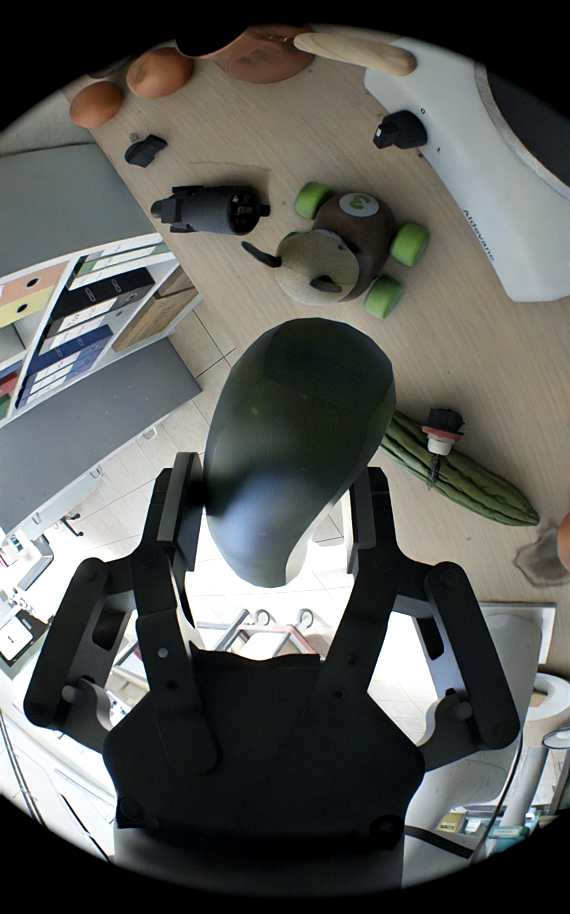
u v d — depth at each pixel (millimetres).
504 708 78
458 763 240
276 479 101
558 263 158
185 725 74
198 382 1693
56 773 4108
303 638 2089
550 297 173
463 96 124
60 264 517
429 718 89
